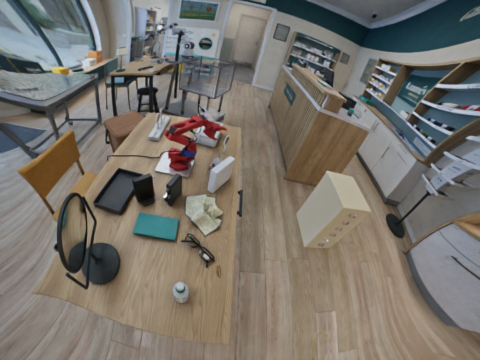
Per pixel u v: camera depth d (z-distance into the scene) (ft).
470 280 3.799
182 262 1.943
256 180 6.822
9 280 2.775
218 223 2.291
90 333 2.583
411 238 6.563
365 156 9.470
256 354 3.176
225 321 1.622
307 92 6.004
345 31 10.224
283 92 8.992
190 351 2.993
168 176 2.728
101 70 10.388
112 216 2.088
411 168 6.153
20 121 6.389
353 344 3.415
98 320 2.824
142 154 2.930
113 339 2.672
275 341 3.435
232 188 2.839
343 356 3.192
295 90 7.278
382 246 5.936
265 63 13.507
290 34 11.391
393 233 6.536
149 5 14.169
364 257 5.450
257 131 9.355
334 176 4.651
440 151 5.274
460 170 4.191
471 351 3.840
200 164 3.050
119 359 2.450
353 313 4.067
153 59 7.798
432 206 5.695
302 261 4.983
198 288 1.795
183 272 1.872
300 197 6.722
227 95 12.090
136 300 1.553
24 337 2.370
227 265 2.031
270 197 6.396
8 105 6.425
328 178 4.631
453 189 5.005
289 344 3.407
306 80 6.219
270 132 9.599
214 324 1.582
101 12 9.550
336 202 4.203
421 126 6.413
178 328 1.481
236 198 2.722
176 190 2.304
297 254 5.110
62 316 2.609
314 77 6.035
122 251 1.846
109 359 2.403
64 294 1.296
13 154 4.974
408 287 4.795
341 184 4.486
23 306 2.579
